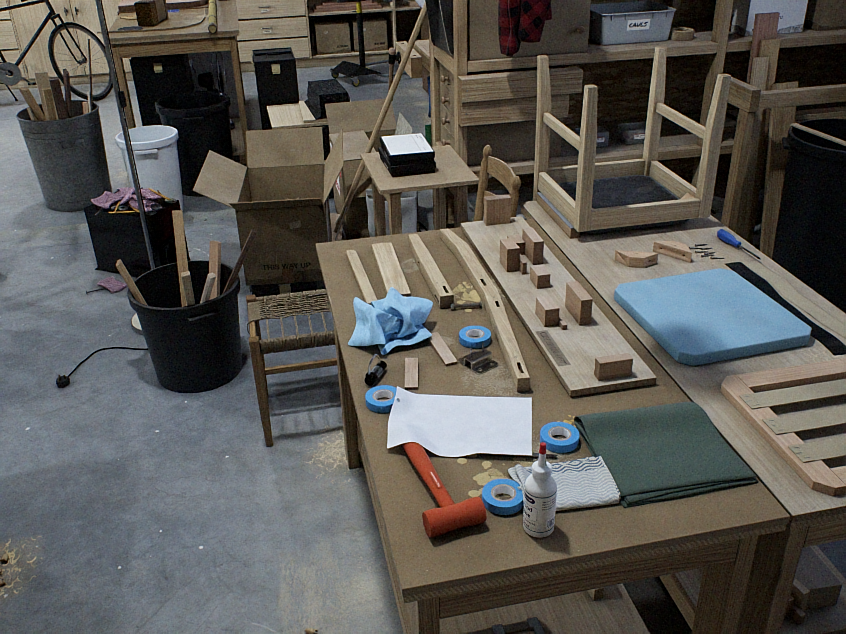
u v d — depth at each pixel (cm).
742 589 158.2
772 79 385.9
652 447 162.3
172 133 482.1
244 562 247.1
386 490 154.7
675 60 434.6
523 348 197.3
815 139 362.7
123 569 245.9
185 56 539.6
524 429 169.6
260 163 399.4
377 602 232.8
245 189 387.0
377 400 176.7
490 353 191.7
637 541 141.8
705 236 250.7
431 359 194.0
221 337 319.3
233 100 616.1
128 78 784.1
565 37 362.6
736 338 192.8
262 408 286.1
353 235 449.4
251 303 298.0
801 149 334.4
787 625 196.2
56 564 248.3
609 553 140.6
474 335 202.5
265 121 523.4
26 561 249.6
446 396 180.5
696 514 147.2
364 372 189.9
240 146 560.5
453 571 136.9
